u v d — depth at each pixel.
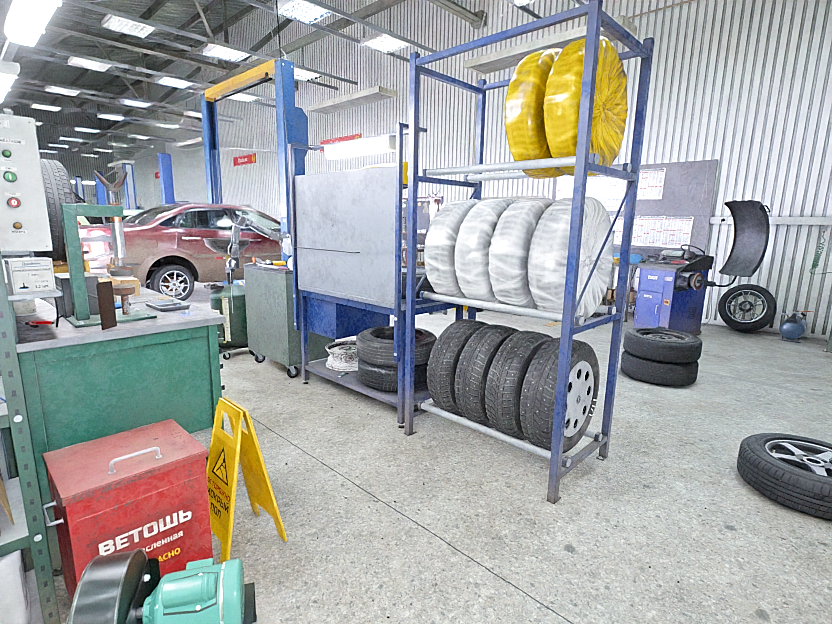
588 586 1.649
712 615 1.535
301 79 9.610
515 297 2.226
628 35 1.945
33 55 8.515
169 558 1.489
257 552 1.788
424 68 2.423
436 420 3.012
